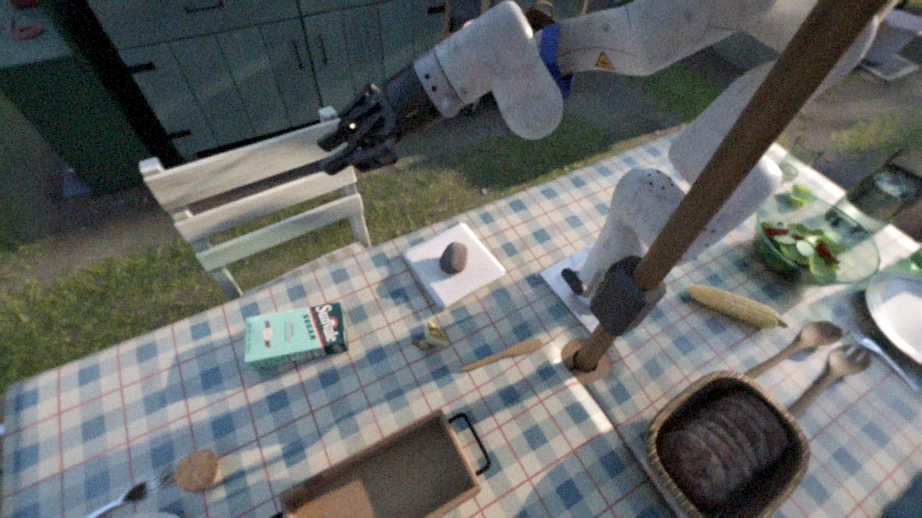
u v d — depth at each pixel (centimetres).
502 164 224.9
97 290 167.8
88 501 65.4
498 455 72.6
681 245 50.8
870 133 259.9
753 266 99.8
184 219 97.3
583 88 271.1
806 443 70.3
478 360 81.8
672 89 273.2
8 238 180.3
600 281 84.7
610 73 283.1
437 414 71.1
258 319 79.9
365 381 78.7
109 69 186.0
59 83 159.4
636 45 49.2
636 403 79.2
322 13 183.6
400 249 96.4
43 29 162.8
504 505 68.2
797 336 89.4
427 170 217.2
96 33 189.1
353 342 83.0
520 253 98.0
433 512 62.9
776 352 87.0
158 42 162.5
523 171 221.8
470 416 76.1
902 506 93.7
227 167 94.5
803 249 94.3
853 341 89.5
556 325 87.7
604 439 75.1
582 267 90.9
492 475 70.7
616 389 80.5
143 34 158.2
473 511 67.5
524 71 48.3
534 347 84.1
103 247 180.3
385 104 53.9
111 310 163.7
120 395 74.6
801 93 34.5
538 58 48.6
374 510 66.3
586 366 81.4
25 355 151.7
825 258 97.9
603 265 81.5
